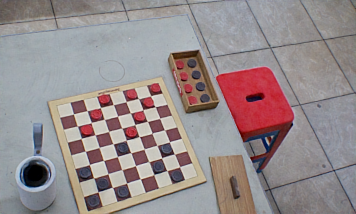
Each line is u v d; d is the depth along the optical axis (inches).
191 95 51.37
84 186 42.71
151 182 44.47
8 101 45.99
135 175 44.47
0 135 43.89
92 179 43.25
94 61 51.03
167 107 49.53
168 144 46.71
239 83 66.26
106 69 50.83
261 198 46.74
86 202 41.95
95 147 45.07
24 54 49.40
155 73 52.09
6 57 48.68
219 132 49.83
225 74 66.50
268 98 66.02
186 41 55.75
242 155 48.95
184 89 51.12
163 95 50.25
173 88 51.55
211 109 51.22
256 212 45.77
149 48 53.84
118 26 54.54
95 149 44.96
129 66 51.77
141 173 44.73
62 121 45.75
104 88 49.44
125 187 43.19
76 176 43.05
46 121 45.79
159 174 45.11
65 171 43.47
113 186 43.36
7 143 43.62
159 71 52.37
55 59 49.98
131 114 48.02
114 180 43.70
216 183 46.04
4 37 49.97
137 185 43.97
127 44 53.40
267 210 46.17
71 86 48.62
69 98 47.33
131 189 43.62
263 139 77.40
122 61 51.92
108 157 44.83
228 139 49.62
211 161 47.25
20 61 48.81
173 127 48.36
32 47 50.12
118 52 52.47
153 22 56.17
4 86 46.79
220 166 47.18
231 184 46.06
